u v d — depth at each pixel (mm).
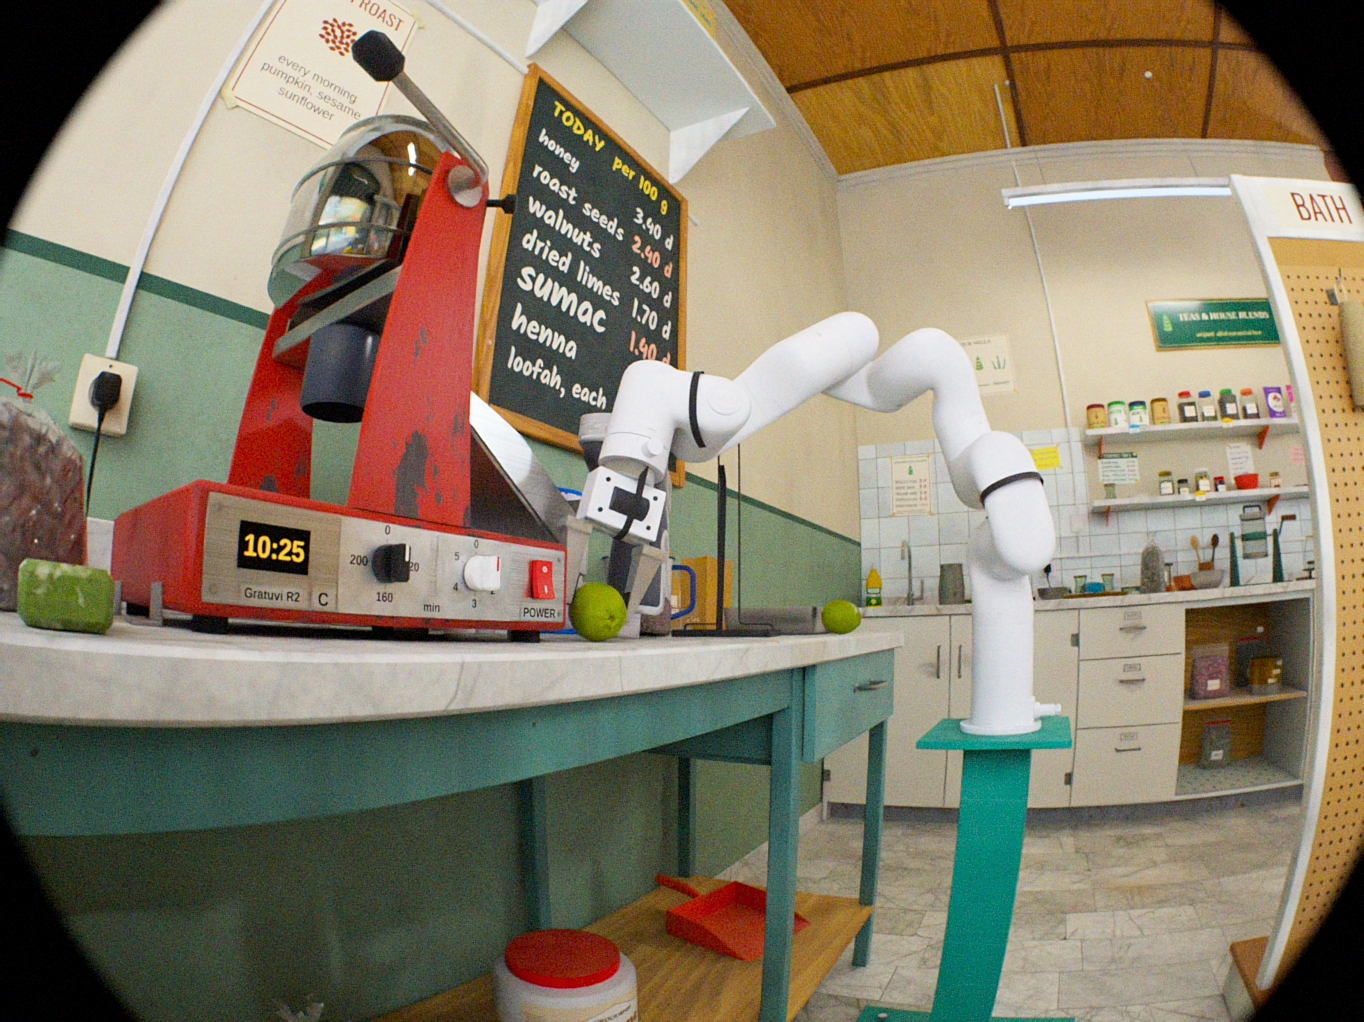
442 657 356
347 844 811
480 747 415
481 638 680
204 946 556
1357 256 648
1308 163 2046
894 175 3372
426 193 503
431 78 991
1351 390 660
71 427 503
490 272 1139
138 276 560
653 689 546
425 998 861
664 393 757
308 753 301
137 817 203
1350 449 674
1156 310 2611
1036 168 2978
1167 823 1872
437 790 378
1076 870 1669
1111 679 2116
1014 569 820
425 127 572
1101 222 2783
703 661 618
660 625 929
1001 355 3027
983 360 3072
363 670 306
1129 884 1455
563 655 449
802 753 929
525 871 1095
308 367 546
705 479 1868
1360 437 662
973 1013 765
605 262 1472
